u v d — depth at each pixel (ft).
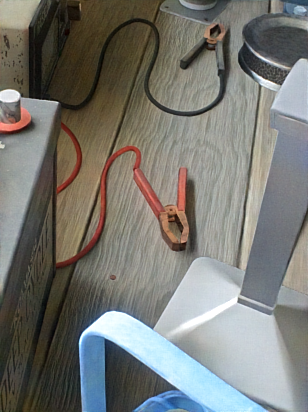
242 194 2.852
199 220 2.739
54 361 2.277
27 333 2.052
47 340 2.331
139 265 2.570
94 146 2.968
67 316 2.397
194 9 3.720
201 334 2.280
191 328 2.290
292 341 2.267
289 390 2.203
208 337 2.275
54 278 2.500
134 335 1.423
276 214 2.033
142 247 2.627
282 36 3.451
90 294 2.466
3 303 1.598
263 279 2.198
